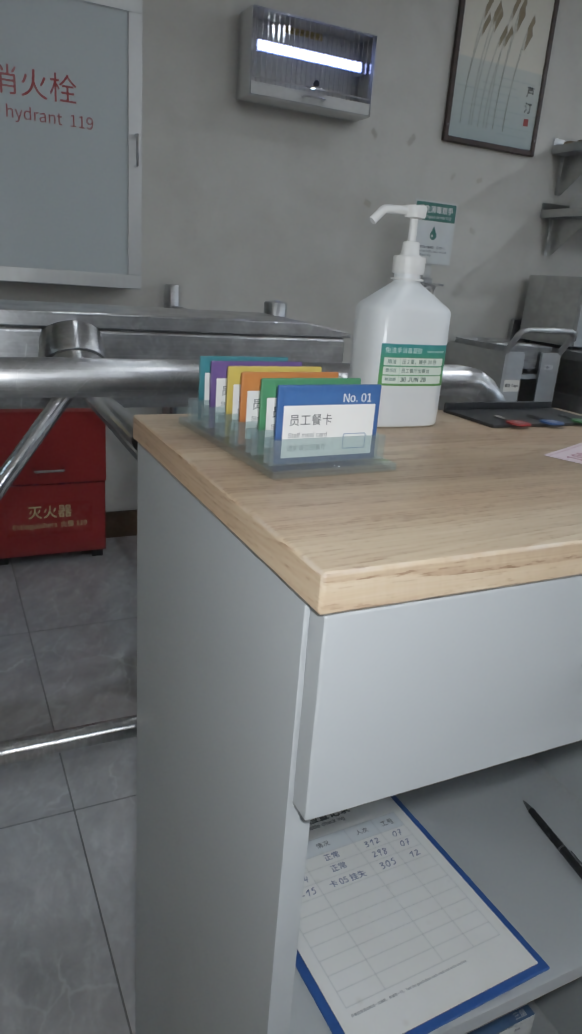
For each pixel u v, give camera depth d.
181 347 1.442
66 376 0.741
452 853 0.828
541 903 0.769
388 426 0.730
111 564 2.663
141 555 0.737
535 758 1.003
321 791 0.420
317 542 0.404
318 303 2.991
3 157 2.159
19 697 1.826
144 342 1.407
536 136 3.164
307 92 2.573
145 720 0.780
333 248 2.940
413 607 0.404
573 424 0.825
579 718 0.510
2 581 2.458
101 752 1.646
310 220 2.858
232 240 2.750
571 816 0.901
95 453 2.583
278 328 1.513
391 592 0.386
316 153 2.780
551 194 3.319
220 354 1.483
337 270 2.979
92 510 2.653
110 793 1.522
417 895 0.762
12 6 2.049
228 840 0.551
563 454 0.672
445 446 0.669
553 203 3.341
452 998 0.655
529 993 0.674
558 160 3.275
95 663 2.006
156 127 2.506
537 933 0.733
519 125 3.117
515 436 0.740
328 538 0.411
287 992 0.500
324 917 0.727
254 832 0.497
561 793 0.941
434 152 2.995
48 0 2.081
